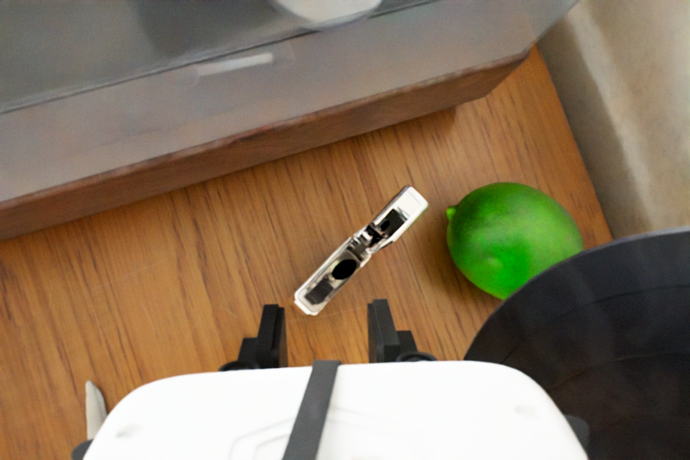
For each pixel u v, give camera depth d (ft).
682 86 0.993
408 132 1.100
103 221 0.993
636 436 0.598
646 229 1.175
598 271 0.585
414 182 1.088
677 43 0.976
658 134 1.073
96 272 0.980
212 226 1.020
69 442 0.940
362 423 0.419
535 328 0.676
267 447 0.404
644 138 1.107
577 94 1.240
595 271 0.588
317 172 1.062
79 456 0.521
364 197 1.070
